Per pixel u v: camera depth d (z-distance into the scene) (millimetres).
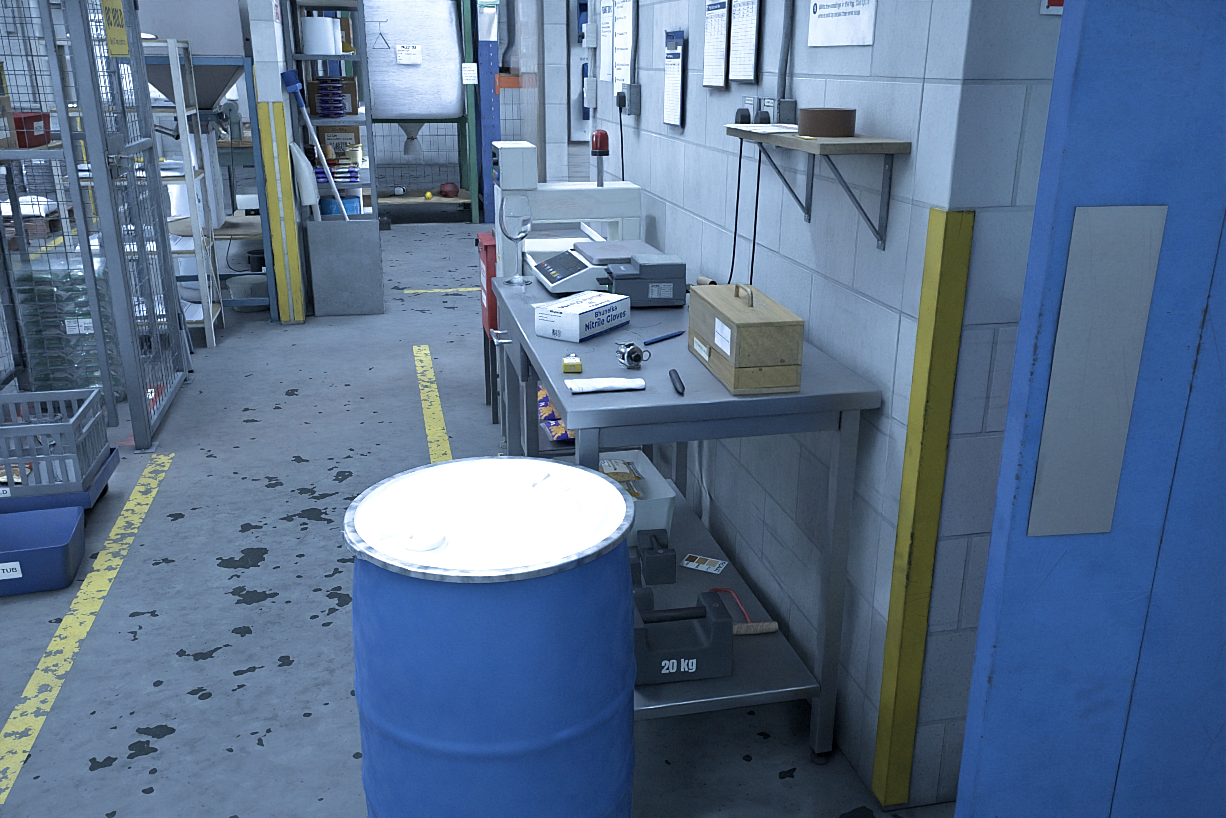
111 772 2203
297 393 4670
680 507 3018
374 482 3698
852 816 2084
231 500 3542
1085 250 1021
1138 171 1004
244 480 3709
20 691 2481
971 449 1865
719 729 2348
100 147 3621
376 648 1557
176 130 5744
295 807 2100
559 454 3348
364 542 1539
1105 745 1228
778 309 1965
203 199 5556
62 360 4476
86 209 5449
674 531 2864
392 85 8958
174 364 4778
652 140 3471
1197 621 1188
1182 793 1267
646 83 3498
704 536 2835
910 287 1841
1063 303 1037
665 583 2572
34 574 2910
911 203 1820
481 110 9153
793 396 1910
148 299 4212
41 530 3135
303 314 5861
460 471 1816
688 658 2158
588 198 3405
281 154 5571
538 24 5588
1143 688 1208
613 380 1980
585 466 1889
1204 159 1010
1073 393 1071
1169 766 1251
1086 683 1195
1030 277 1054
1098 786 1246
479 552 1530
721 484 2983
